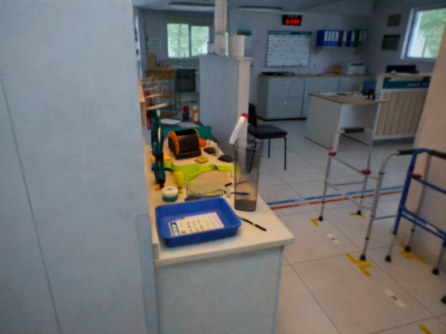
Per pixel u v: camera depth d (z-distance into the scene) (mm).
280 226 1099
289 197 3030
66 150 708
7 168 688
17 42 610
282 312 1719
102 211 784
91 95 681
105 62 665
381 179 1918
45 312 844
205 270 1004
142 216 816
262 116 6180
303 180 3420
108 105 697
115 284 872
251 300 1109
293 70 6354
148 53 7451
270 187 3241
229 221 1113
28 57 624
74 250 802
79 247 802
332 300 1803
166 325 1043
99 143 722
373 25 6230
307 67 6413
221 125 3902
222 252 978
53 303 843
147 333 964
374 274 2014
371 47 6331
